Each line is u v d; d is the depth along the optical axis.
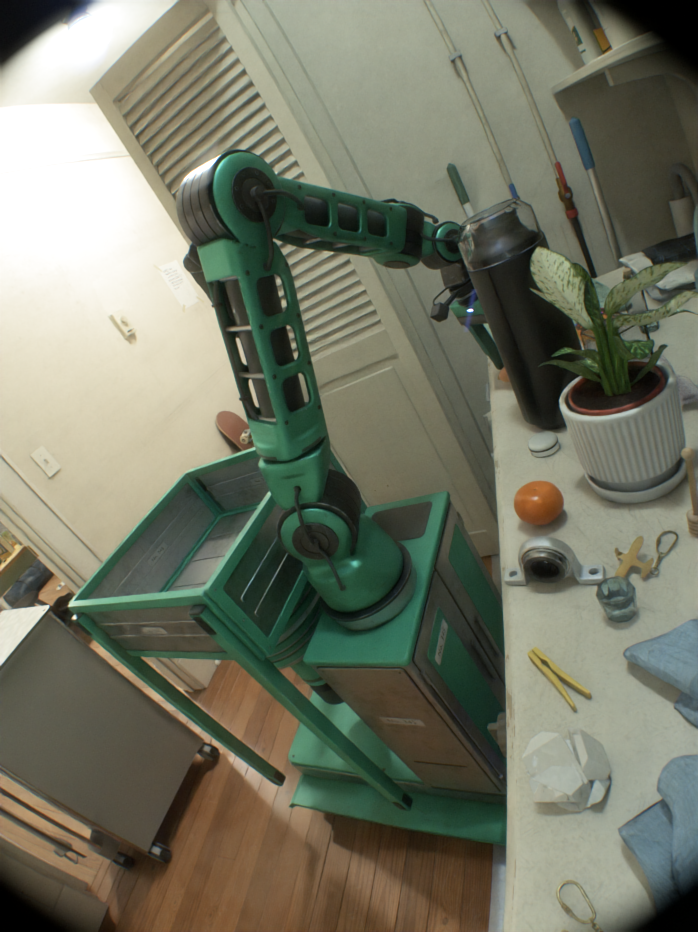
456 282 0.804
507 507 0.654
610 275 1.126
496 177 1.254
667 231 1.226
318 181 1.177
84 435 1.933
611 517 0.544
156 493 2.185
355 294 1.346
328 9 1.078
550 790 0.333
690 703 0.341
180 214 0.534
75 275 2.100
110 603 0.826
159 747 1.542
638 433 0.481
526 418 0.759
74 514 1.795
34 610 1.395
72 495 1.810
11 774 1.138
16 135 1.945
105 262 2.288
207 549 1.178
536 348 0.658
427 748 0.869
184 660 2.010
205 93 1.115
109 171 2.472
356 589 0.728
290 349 0.617
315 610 1.050
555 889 0.293
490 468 1.773
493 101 1.142
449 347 1.581
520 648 0.473
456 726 0.782
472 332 0.921
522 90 1.110
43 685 1.288
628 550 0.496
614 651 0.418
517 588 0.535
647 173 1.154
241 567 0.754
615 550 0.479
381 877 1.111
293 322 0.593
